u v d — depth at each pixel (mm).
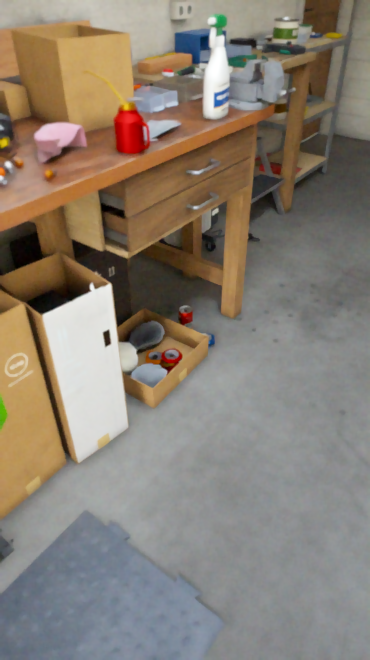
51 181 1030
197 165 1396
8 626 1133
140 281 2365
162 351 1935
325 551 1284
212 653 1094
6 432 1233
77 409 1380
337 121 4290
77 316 1214
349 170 3629
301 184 3399
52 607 1167
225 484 1448
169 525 1342
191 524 1345
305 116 2989
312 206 3094
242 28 2703
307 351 1943
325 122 4300
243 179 1650
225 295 2070
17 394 1211
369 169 3647
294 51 2429
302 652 1096
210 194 1500
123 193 1201
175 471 1485
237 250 1898
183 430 1614
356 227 2850
